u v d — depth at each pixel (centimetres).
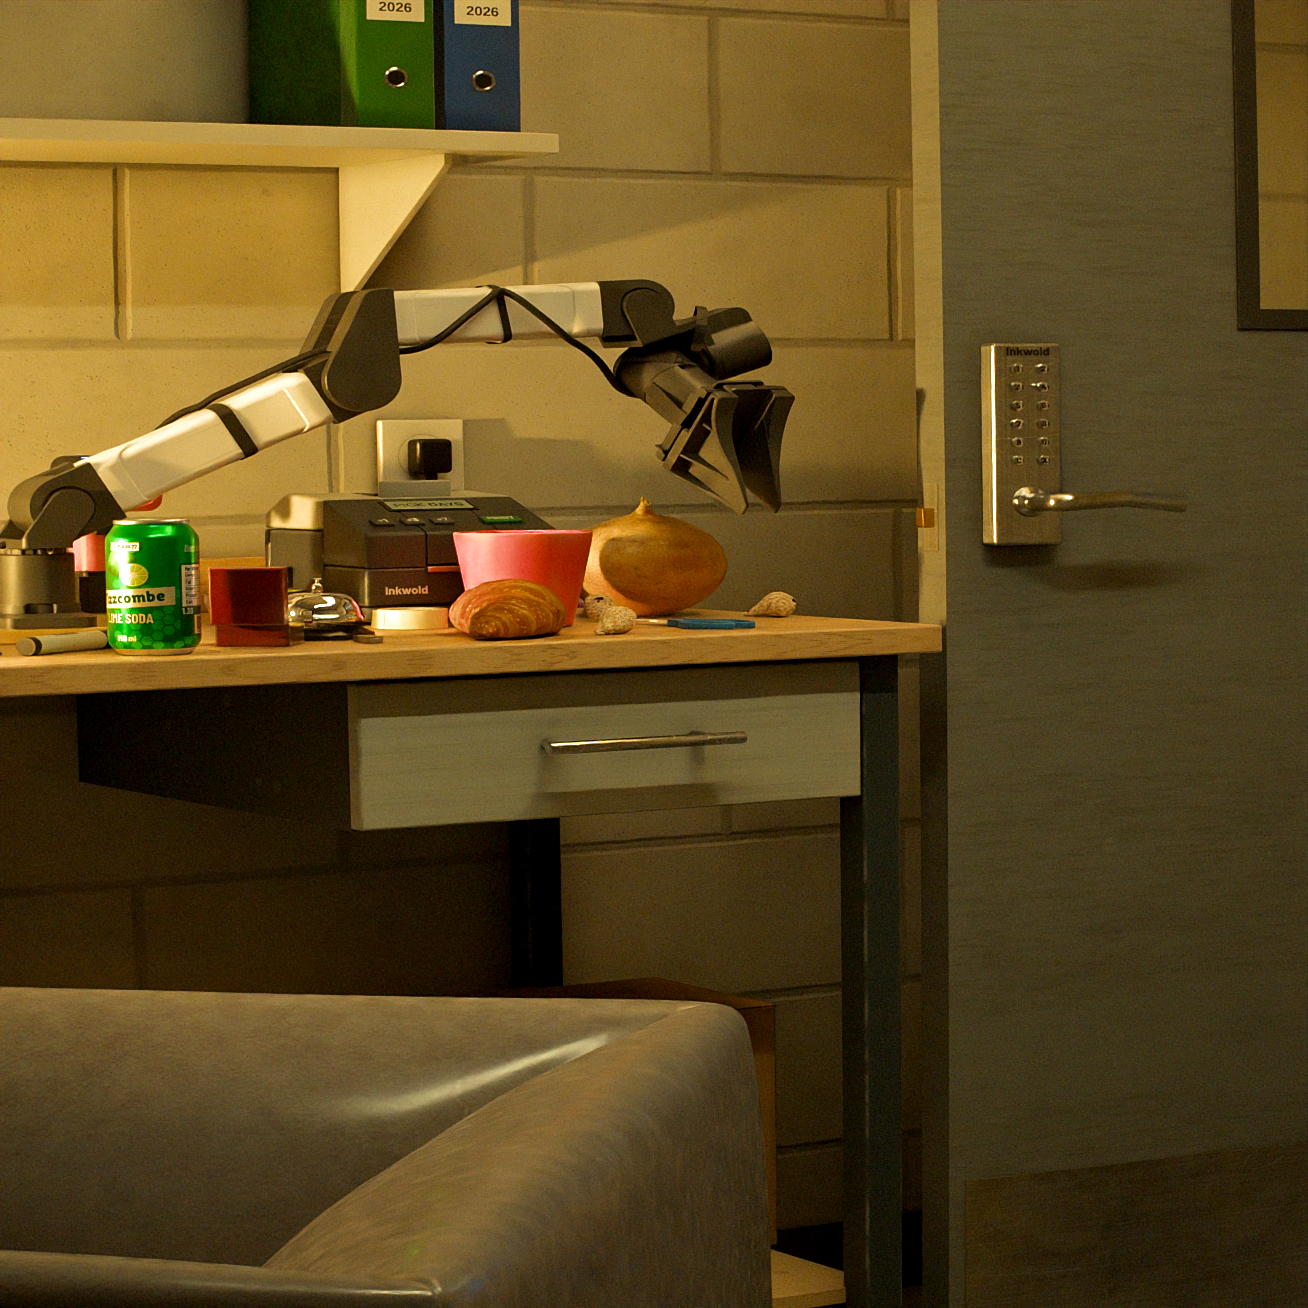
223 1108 191.2
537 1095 173.0
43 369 324.7
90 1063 195.0
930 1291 318.4
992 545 310.6
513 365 348.7
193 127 305.9
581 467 353.1
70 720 328.3
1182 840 322.1
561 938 349.2
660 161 355.3
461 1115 190.0
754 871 366.2
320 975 342.6
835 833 370.8
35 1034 197.6
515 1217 143.7
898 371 370.9
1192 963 323.5
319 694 283.6
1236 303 320.4
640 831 359.2
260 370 335.4
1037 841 315.9
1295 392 323.6
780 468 364.6
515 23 321.5
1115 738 318.4
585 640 284.3
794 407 364.9
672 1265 167.4
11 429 323.6
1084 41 312.2
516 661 281.1
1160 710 320.1
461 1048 193.5
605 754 288.9
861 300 368.1
